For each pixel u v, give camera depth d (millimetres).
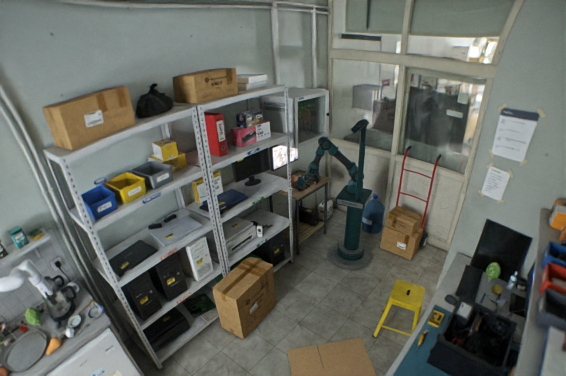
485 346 1463
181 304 2970
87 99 1315
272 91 2215
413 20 2405
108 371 1866
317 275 3346
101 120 1428
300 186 3122
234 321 2646
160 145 1982
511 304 1751
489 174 1740
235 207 2533
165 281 2254
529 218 1693
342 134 4070
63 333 1659
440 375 1452
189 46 1938
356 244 3375
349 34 3194
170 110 1803
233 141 2408
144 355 2647
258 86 2213
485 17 2086
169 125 2110
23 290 1744
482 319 1563
